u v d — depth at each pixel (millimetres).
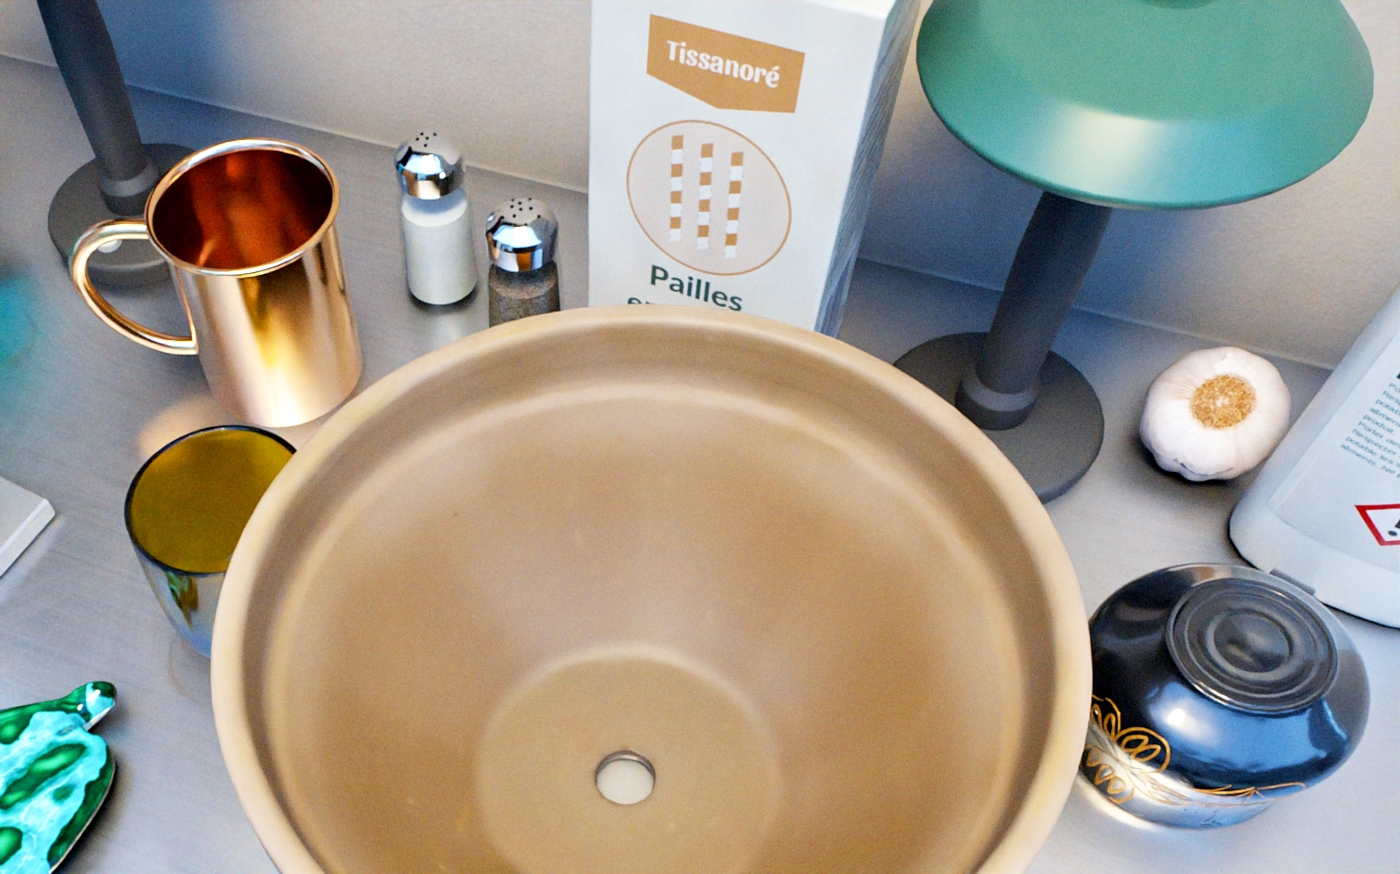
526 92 661
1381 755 512
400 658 512
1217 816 494
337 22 674
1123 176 405
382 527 497
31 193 733
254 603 441
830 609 506
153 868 532
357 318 667
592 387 504
